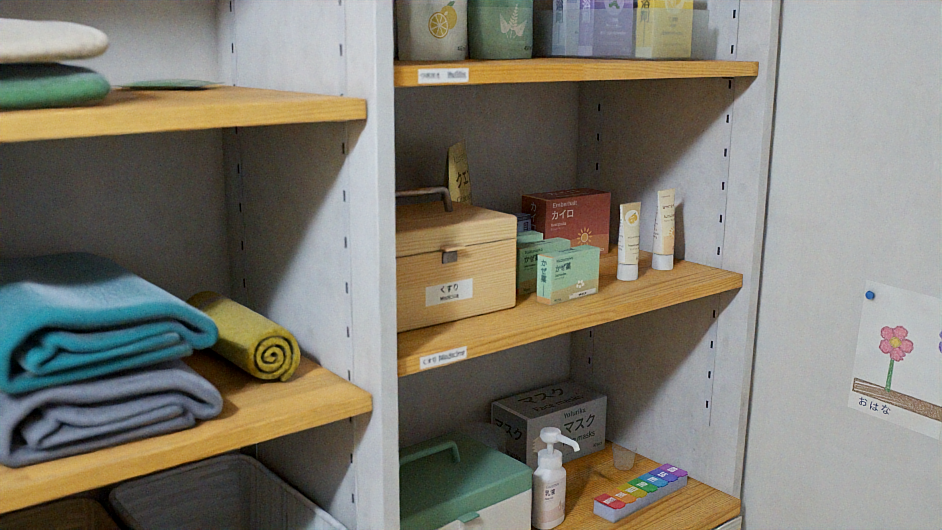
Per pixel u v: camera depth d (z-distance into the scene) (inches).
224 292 48.93
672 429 60.11
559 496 52.83
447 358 40.84
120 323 32.76
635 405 62.44
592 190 58.53
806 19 50.20
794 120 51.72
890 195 47.91
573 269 47.93
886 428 49.93
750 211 53.00
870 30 47.42
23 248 42.14
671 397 59.79
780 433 55.48
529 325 44.01
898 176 47.41
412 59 46.16
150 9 43.65
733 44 52.15
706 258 55.98
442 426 60.42
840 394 51.90
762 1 50.35
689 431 58.99
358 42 35.82
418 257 42.45
